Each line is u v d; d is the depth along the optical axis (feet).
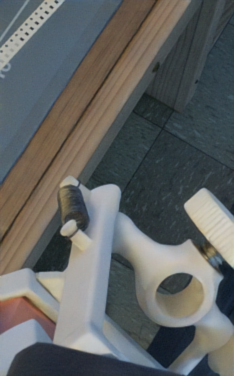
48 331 0.677
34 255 1.379
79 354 0.228
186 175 4.380
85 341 0.503
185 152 4.407
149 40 1.401
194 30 3.360
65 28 1.390
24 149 1.354
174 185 4.367
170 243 4.301
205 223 0.674
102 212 0.664
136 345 0.733
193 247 0.701
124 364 0.230
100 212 0.665
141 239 0.703
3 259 1.317
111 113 1.372
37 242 1.333
